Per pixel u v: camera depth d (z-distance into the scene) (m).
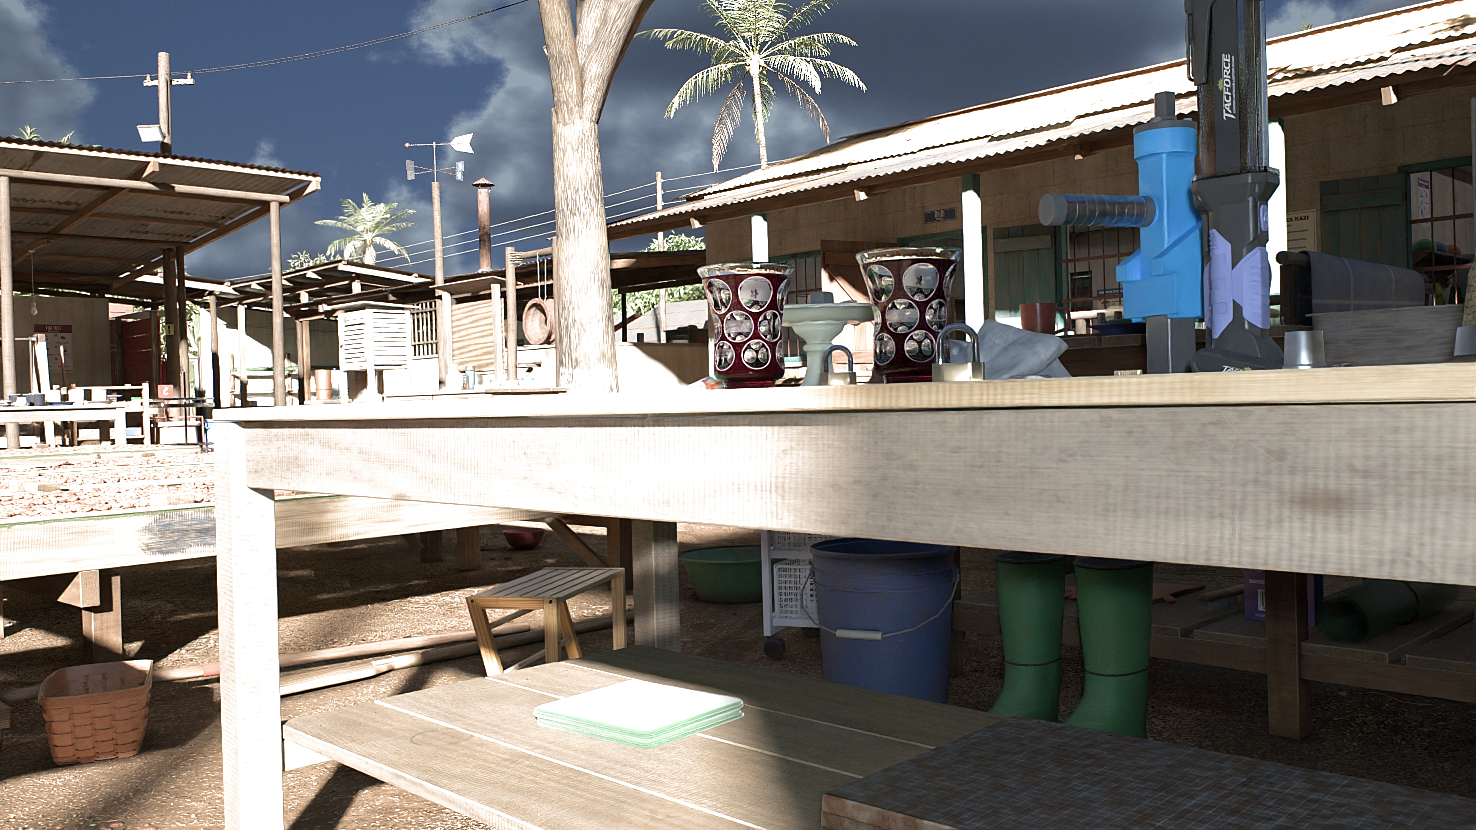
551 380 13.111
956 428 0.807
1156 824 1.053
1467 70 6.097
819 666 3.046
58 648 3.597
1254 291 0.960
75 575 3.014
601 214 8.971
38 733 2.633
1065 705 2.617
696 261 13.913
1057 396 0.729
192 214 12.803
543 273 14.752
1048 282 9.522
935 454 0.820
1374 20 10.101
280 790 1.675
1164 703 2.610
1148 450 0.710
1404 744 2.268
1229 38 0.964
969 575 4.504
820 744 1.519
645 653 2.097
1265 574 2.352
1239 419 0.671
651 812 1.285
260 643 1.656
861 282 10.358
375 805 2.090
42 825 2.038
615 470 1.068
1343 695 2.633
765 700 1.749
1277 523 0.657
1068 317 2.777
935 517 0.821
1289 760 2.192
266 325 25.023
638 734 1.517
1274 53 9.731
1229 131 0.966
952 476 0.810
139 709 2.634
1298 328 2.342
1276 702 2.344
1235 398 0.652
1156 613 2.668
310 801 2.122
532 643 3.465
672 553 2.184
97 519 3.019
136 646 3.593
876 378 1.448
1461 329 1.013
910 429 0.834
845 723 1.613
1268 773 1.182
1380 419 0.619
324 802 2.114
